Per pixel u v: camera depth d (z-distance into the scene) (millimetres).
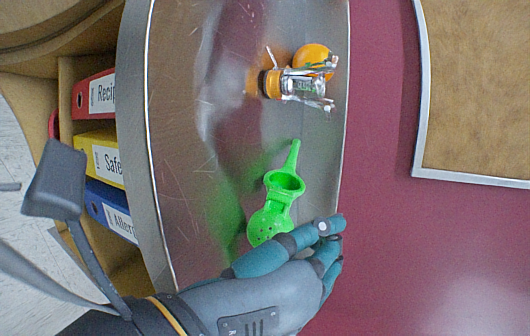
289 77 292
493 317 468
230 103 227
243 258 145
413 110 463
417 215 512
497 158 370
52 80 485
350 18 459
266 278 133
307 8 464
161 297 104
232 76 223
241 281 129
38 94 456
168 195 159
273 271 139
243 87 248
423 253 524
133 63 126
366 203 553
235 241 270
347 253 604
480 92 361
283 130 402
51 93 491
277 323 124
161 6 121
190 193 183
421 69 418
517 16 302
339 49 467
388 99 478
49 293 53
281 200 288
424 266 530
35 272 51
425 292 541
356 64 484
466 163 423
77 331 60
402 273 559
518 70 316
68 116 347
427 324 556
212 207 216
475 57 342
